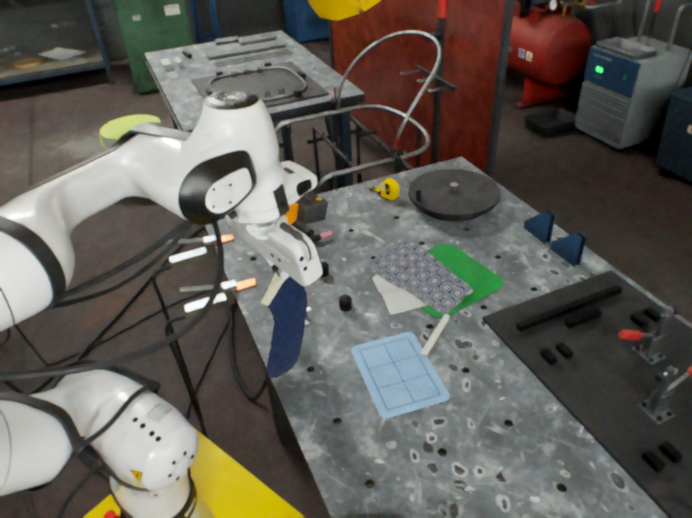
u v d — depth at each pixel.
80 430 0.771
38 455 0.652
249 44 2.955
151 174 0.694
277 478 1.820
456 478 0.872
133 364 2.252
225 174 0.677
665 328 1.094
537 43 3.722
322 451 0.922
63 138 4.062
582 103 3.610
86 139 4.028
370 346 1.101
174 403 2.085
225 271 1.321
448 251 1.336
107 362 0.532
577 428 0.933
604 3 3.825
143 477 0.730
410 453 0.911
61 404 0.703
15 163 3.771
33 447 0.647
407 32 1.950
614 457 0.881
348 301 1.176
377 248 1.364
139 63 4.543
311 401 1.004
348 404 0.995
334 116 2.187
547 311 1.128
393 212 1.490
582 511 0.821
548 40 3.677
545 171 3.339
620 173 3.277
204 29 5.662
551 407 0.969
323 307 1.203
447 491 0.855
